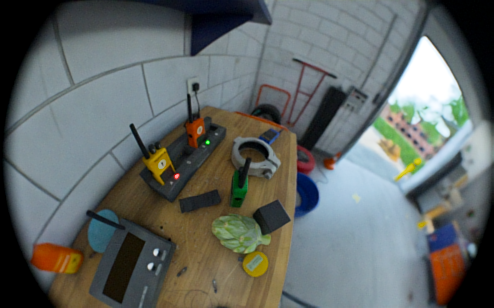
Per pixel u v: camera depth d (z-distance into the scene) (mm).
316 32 943
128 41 148
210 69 569
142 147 186
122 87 202
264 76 1559
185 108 526
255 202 341
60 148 84
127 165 303
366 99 1178
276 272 216
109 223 116
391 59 716
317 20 831
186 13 238
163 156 243
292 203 360
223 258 223
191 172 337
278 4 819
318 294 644
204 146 384
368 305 439
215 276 190
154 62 259
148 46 208
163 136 450
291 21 939
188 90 479
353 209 1395
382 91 1033
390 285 527
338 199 1484
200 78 529
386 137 4948
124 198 242
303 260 893
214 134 436
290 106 1760
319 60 1176
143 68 236
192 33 316
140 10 116
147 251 156
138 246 150
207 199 314
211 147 412
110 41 107
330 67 1182
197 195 311
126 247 135
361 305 466
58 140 77
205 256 217
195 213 282
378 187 1880
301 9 792
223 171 393
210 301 148
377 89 1069
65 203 95
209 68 556
